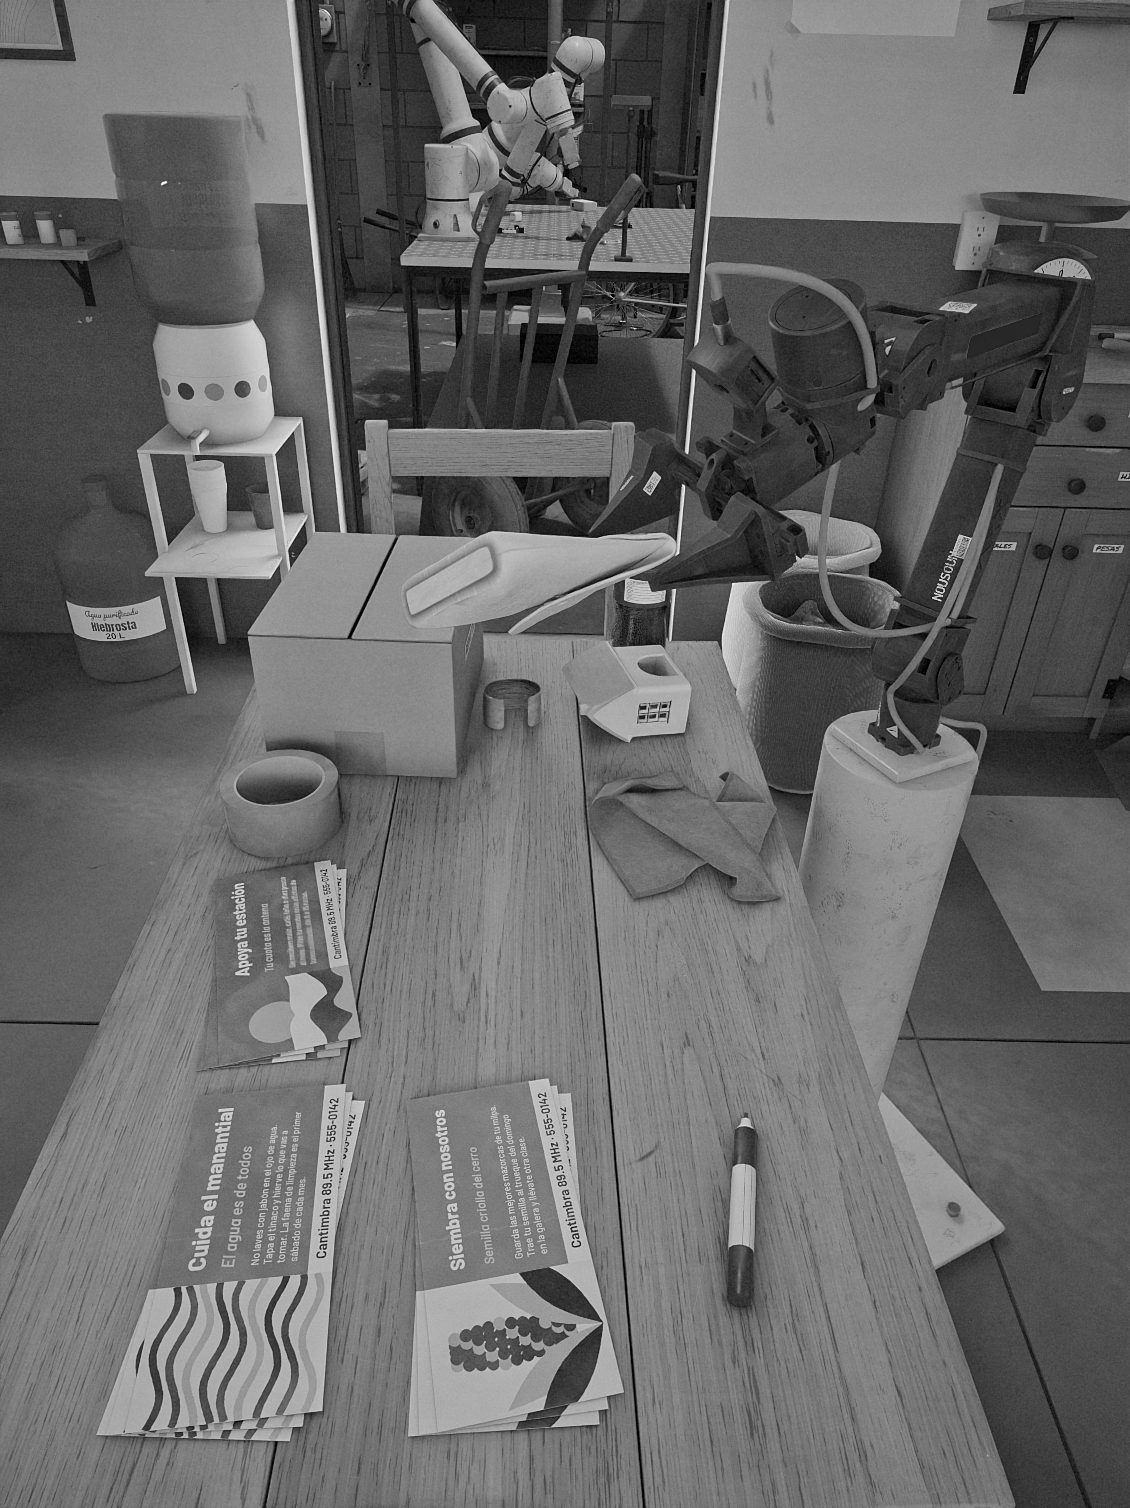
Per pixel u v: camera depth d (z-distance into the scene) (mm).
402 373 5512
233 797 907
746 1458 522
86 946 1836
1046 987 1812
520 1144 669
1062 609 2322
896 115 2183
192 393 2217
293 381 2484
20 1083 1584
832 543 2609
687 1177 656
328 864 903
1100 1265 1382
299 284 2365
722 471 712
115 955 1819
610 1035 752
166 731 2444
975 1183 1481
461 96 3741
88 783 2257
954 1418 540
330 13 6642
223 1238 610
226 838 936
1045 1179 1490
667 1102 704
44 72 2142
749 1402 544
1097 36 2107
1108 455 2120
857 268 2346
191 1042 737
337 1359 557
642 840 942
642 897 882
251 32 2104
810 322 649
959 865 2095
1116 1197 1468
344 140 7084
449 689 970
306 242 2317
